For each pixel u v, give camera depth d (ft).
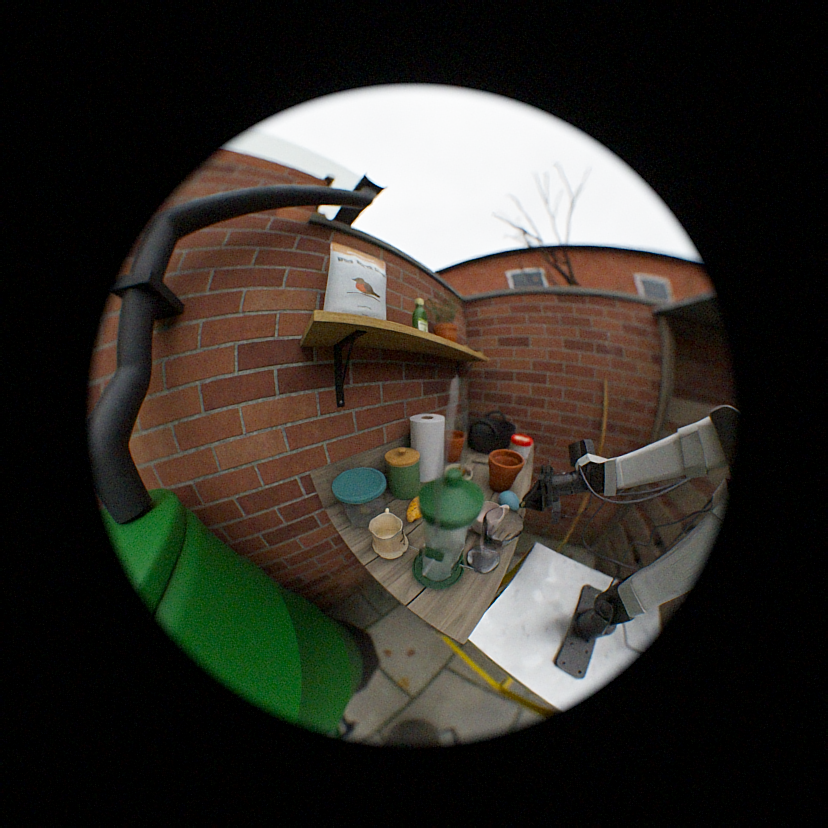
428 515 0.458
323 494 1.251
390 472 1.450
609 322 0.866
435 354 2.227
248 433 0.747
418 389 2.205
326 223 0.602
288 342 0.909
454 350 1.849
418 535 1.042
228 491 0.549
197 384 0.337
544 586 0.382
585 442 0.618
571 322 1.503
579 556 1.211
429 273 1.938
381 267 1.101
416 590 0.560
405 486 1.445
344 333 0.932
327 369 1.237
